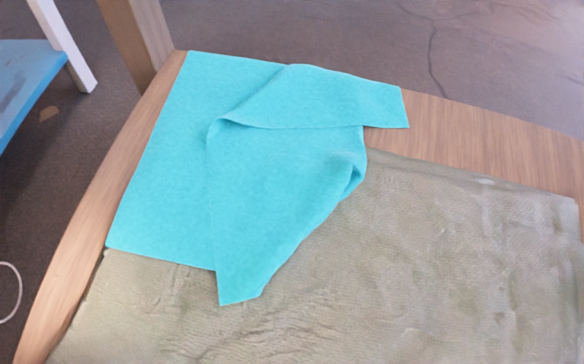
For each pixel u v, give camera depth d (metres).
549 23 0.769
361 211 0.319
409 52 0.690
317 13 0.761
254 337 0.269
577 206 0.314
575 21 0.788
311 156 0.345
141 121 0.388
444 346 0.258
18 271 0.483
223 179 0.338
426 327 0.267
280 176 0.332
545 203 0.315
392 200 0.324
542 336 0.251
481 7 0.784
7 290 0.466
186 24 0.761
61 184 0.562
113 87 0.671
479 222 0.308
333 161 0.331
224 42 0.720
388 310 0.275
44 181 0.567
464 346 0.256
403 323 0.269
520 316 0.262
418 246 0.301
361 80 0.398
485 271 0.284
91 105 0.650
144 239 0.312
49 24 0.508
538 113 0.607
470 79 0.651
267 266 0.283
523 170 0.340
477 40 0.713
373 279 0.289
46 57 0.560
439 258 0.295
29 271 0.484
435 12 0.764
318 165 0.335
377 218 0.316
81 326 0.268
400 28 0.730
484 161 0.347
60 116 0.642
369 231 0.310
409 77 0.654
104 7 0.349
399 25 0.736
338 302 0.281
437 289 0.282
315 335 0.268
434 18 0.751
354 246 0.304
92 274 0.300
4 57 0.581
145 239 0.312
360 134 0.359
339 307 0.279
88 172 0.572
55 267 0.305
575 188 0.326
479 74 0.658
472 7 0.781
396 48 0.696
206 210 0.323
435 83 0.645
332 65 0.673
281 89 0.391
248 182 0.334
